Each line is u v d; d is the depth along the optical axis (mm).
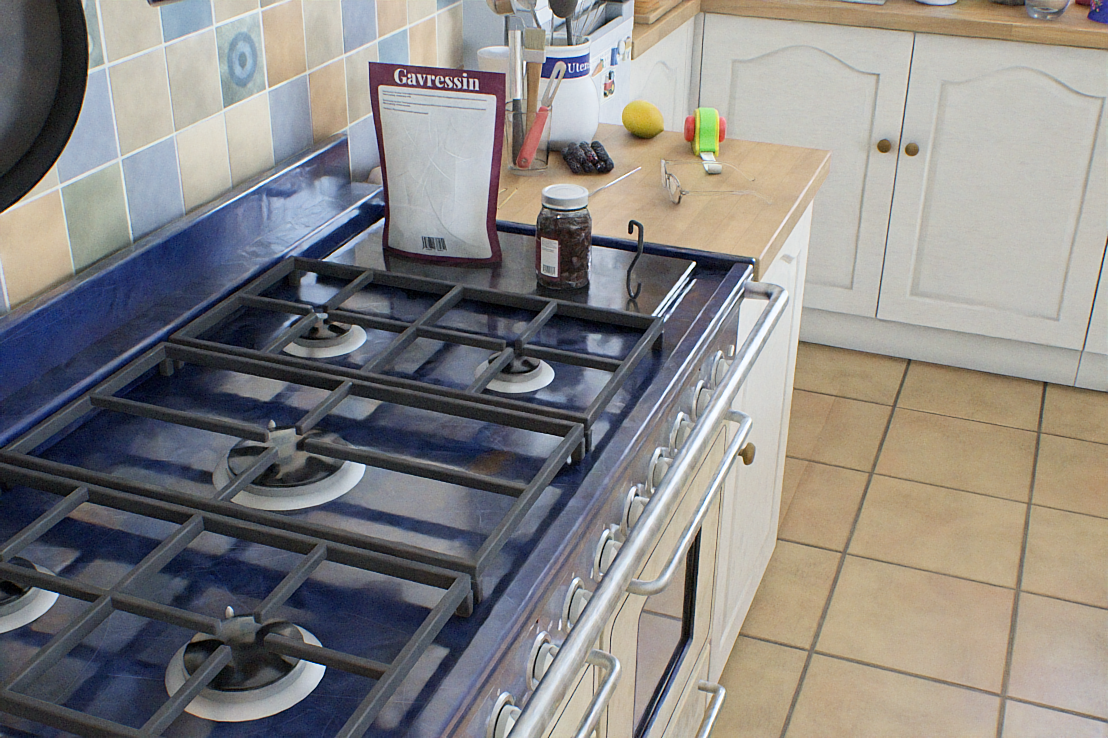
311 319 1541
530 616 1123
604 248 1801
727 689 2392
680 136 2252
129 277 1495
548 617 1227
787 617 2580
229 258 1673
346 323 1554
